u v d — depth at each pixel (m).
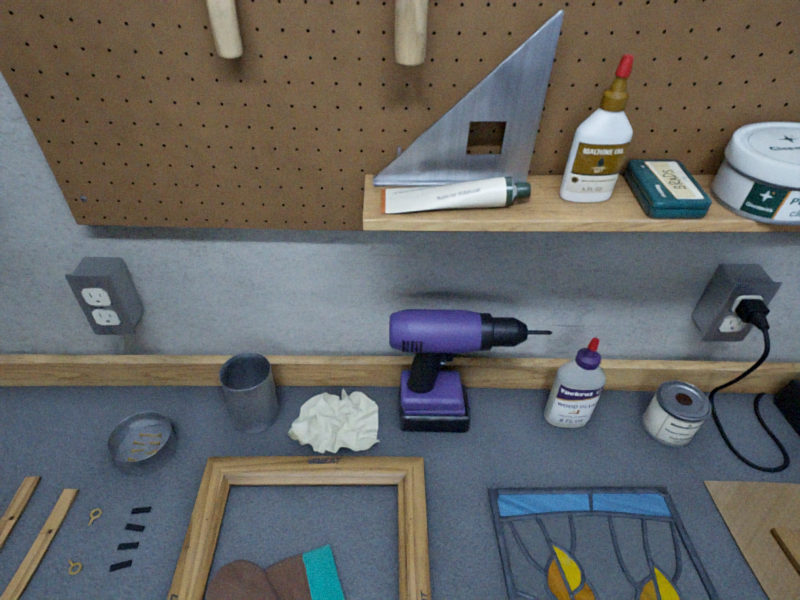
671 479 0.815
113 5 0.545
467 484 0.801
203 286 0.820
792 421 0.883
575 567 0.716
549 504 0.777
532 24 0.553
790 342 0.899
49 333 0.889
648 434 0.870
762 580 0.717
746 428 0.884
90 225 0.747
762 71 0.588
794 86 0.600
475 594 0.694
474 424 0.878
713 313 0.801
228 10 0.521
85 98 0.606
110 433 0.860
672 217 0.585
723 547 0.746
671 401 0.829
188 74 0.587
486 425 0.877
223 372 0.827
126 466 0.792
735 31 0.562
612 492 0.791
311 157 0.649
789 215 0.572
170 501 0.779
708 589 0.702
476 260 0.785
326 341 0.902
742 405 0.917
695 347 0.909
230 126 0.625
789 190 0.556
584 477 0.814
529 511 0.769
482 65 0.578
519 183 0.593
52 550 0.732
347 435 0.854
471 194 0.585
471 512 0.771
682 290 0.824
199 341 0.902
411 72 0.583
